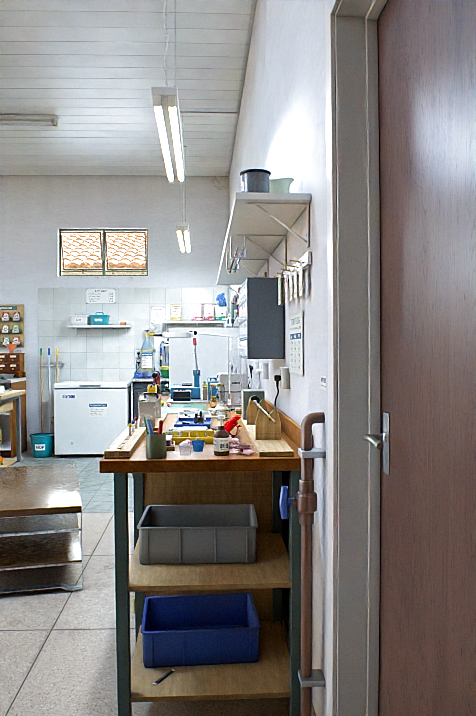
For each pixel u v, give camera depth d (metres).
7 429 7.560
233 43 4.305
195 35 4.188
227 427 2.311
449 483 1.125
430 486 1.221
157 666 2.095
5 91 5.061
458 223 1.078
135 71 4.736
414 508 1.314
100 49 4.370
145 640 2.090
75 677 2.286
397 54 1.398
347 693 1.579
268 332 2.572
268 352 2.573
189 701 2.130
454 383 1.102
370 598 1.567
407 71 1.332
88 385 6.941
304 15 2.020
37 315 7.596
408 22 1.318
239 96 5.208
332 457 1.578
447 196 1.125
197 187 7.691
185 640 2.102
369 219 1.553
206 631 2.100
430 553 1.219
